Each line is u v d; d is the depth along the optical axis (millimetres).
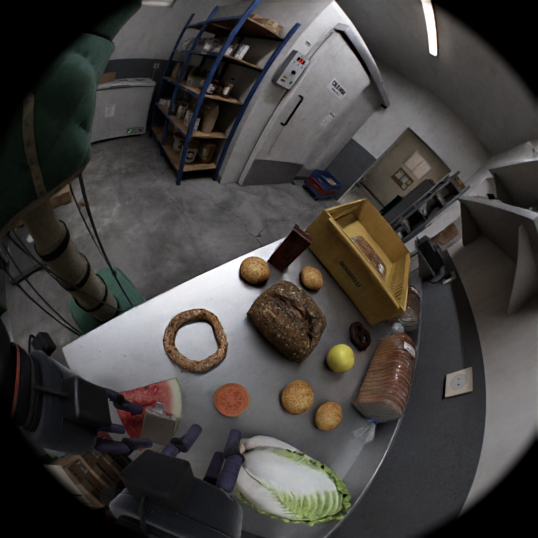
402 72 1376
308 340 330
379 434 304
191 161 1631
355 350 466
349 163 2967
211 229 1533
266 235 1849
